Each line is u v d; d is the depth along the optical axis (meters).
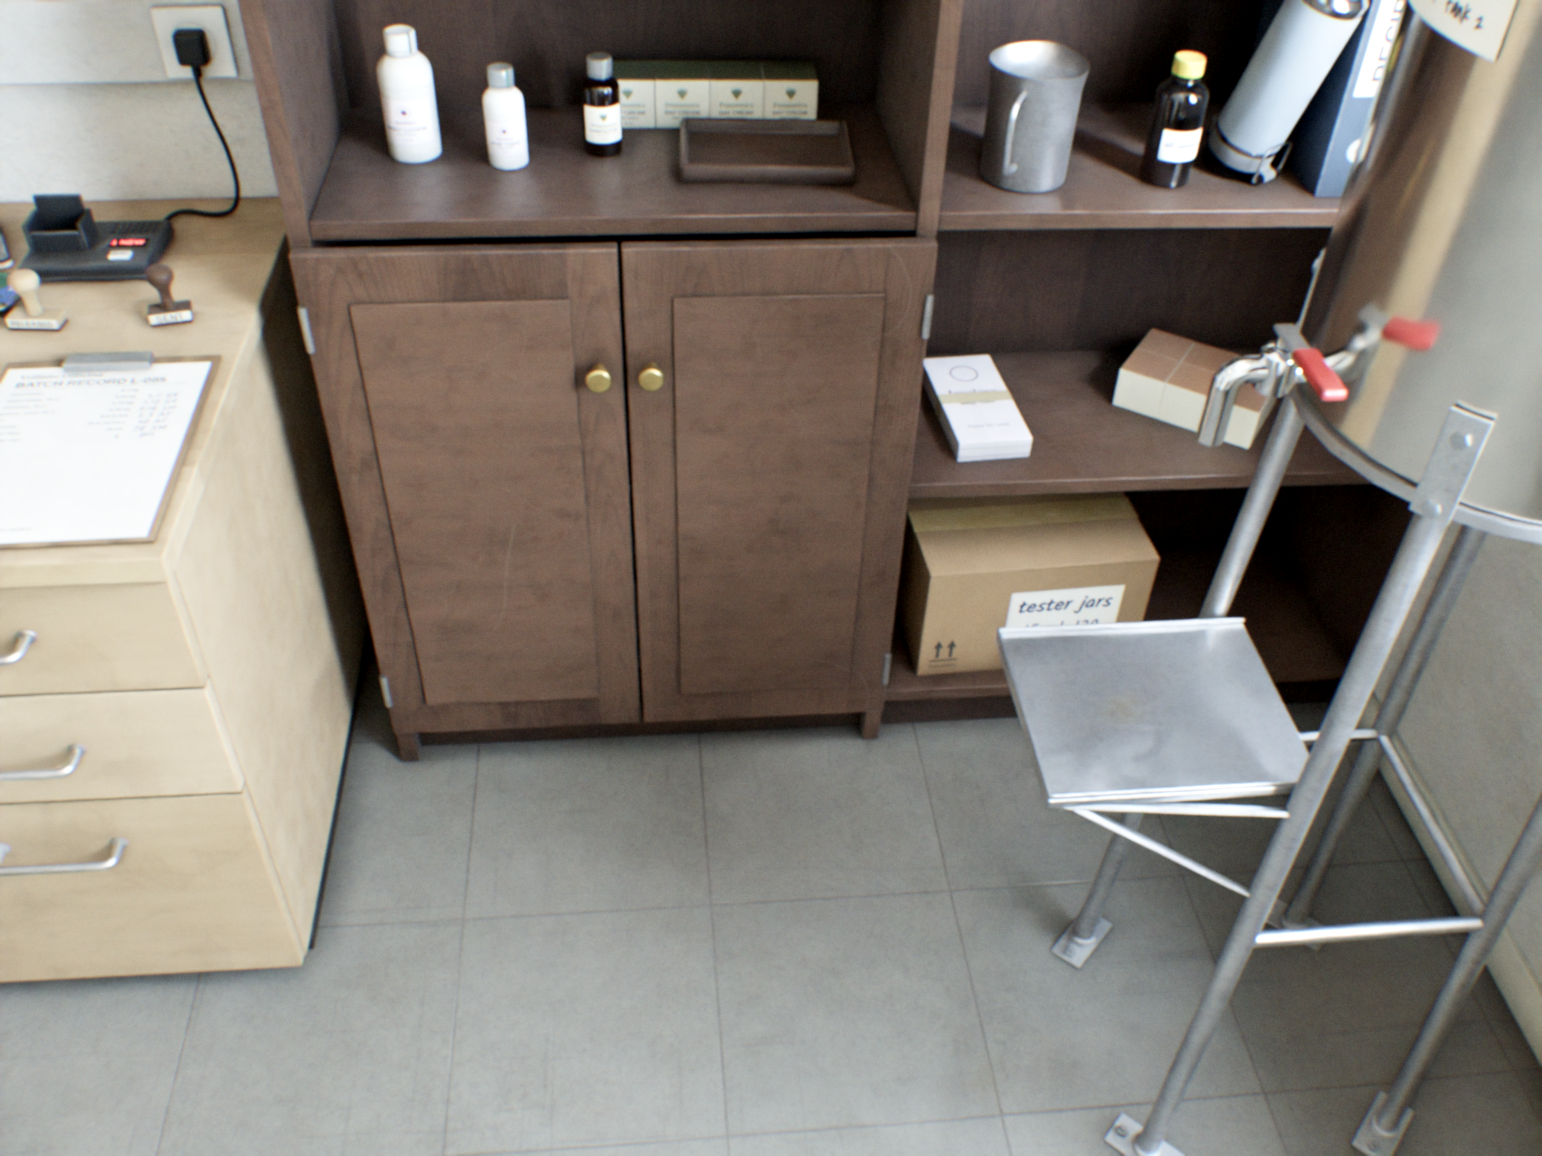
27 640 1.291
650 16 1.666
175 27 1.594
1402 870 1.933
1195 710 1.307
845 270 1.539
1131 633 1.386
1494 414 0.948
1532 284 0.888
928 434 1.868
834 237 1.886
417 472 1.658
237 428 1.500
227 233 1.694
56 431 1.359
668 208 1.516
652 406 1.633
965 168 1.621
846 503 1.753
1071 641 1.374
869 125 1.708
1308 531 2.217
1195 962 1.808
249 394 1.551
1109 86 1.780
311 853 1.747
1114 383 1.981
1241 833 1.975
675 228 1.511
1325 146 1.563
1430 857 1.942
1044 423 1.897
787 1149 1.597
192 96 1.696
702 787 2.008
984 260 1.931
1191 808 1.234
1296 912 1.825
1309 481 1.840
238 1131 1.588
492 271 1.497
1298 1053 1.711
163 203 1.751
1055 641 1.373
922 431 1.873
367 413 1.601
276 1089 1.630
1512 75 0.842
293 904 1.651
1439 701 1.927
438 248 1.484
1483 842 1.833
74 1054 1.653
